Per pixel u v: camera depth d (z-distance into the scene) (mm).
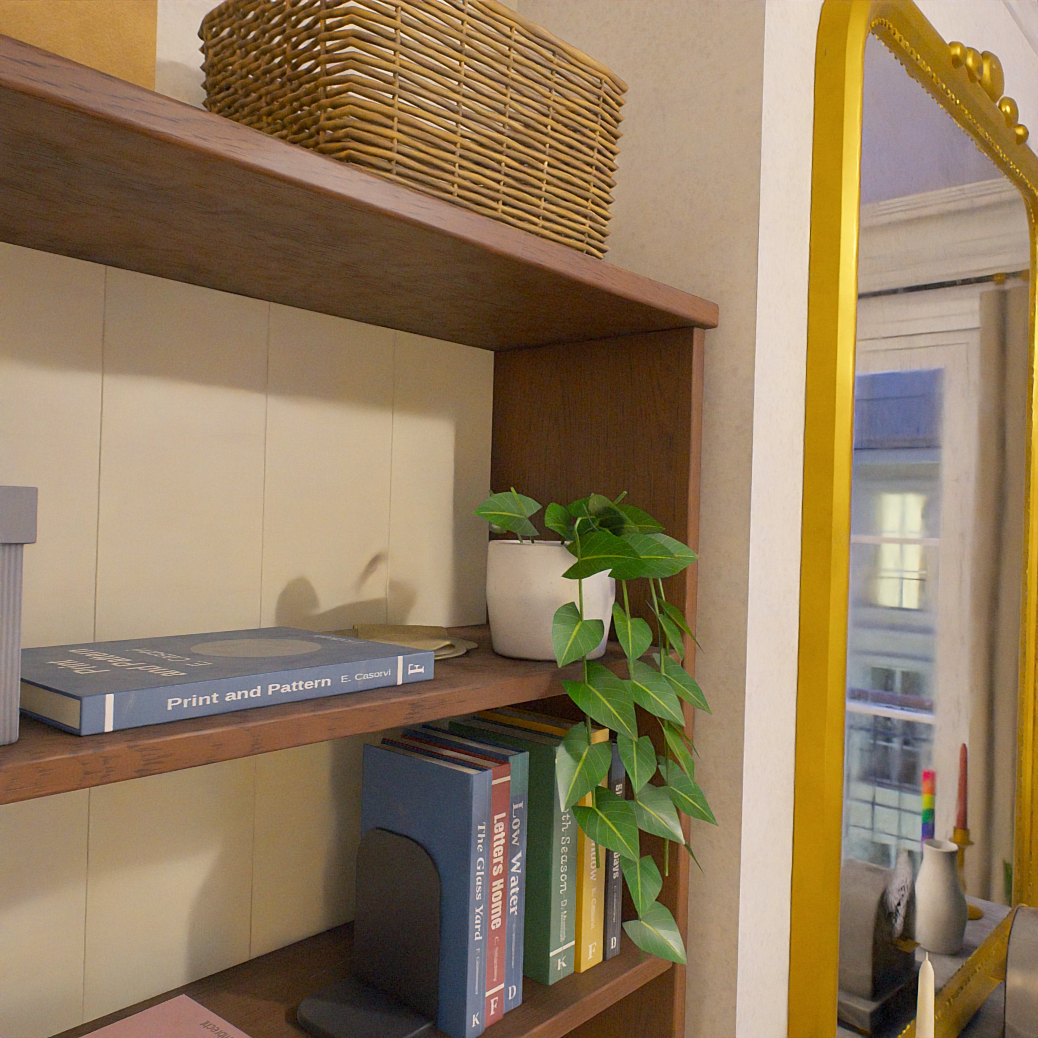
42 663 624
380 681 690
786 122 1005
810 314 1051
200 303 836
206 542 845
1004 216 1589
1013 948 1335
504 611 845
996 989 1598
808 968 1043
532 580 828
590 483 1024
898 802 1261
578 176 839
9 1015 727
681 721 787
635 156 1069
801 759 1049
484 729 915
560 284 792
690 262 1017
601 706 760
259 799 893
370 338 982
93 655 663
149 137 502
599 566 770
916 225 1268
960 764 1466
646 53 1062
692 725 952
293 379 912
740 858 962
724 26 995
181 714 567
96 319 767
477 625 1099
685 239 1022
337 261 740
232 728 561
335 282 809
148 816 809
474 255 711
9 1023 728
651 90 1056
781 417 1010
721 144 995
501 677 751
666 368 962
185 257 742
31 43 484
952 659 1425
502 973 793
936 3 1356
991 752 1596
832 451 1042
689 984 998
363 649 730
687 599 941
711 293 999
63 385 748
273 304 893
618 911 916
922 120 1277
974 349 1477
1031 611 1779
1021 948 1331
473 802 757
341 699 645
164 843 821
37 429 734
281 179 562
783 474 1017
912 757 1299
